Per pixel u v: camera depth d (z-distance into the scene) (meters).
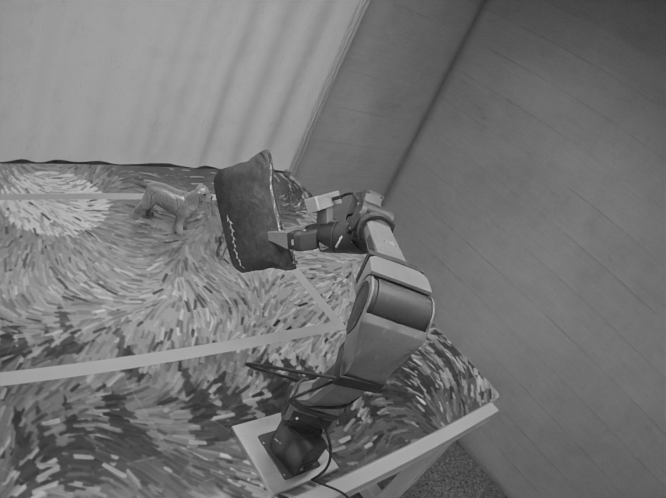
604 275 1.661
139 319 0.950
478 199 2.056
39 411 0.680
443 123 2.161
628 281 1.591
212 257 1.221
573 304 1.759
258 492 0.745
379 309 0.546
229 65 1.405
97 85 1.208
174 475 0.707
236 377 0.937
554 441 1.812
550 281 1.829
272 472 0.777
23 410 0.665
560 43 1.712
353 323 0.562
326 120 1.898
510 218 1.948
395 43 1.834
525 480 1.906
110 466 0.667
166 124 1.426
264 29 1.397
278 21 1.399
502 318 1.995
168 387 0.847
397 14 1.742
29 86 1.094
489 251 2.030
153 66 1.271
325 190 2.157
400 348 0.560
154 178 1.413
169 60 1.290
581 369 1.734
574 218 1.742
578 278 1.741
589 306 1.709
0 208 1.011
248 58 1.438
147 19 1.172
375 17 1.697
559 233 1.792
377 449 0.924
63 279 0.939
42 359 0.763
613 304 1.637
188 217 1.219
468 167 2.082
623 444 1.587
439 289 2.230
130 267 1.062
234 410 0.869
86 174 1.281
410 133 2.241
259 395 0.923
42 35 1.032
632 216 1.569
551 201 1.810
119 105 1.290
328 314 1.223
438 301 2.236
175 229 1.229
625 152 1.571
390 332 0.550
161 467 0.708
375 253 0.619
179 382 0.867
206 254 1.221
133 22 1.160
